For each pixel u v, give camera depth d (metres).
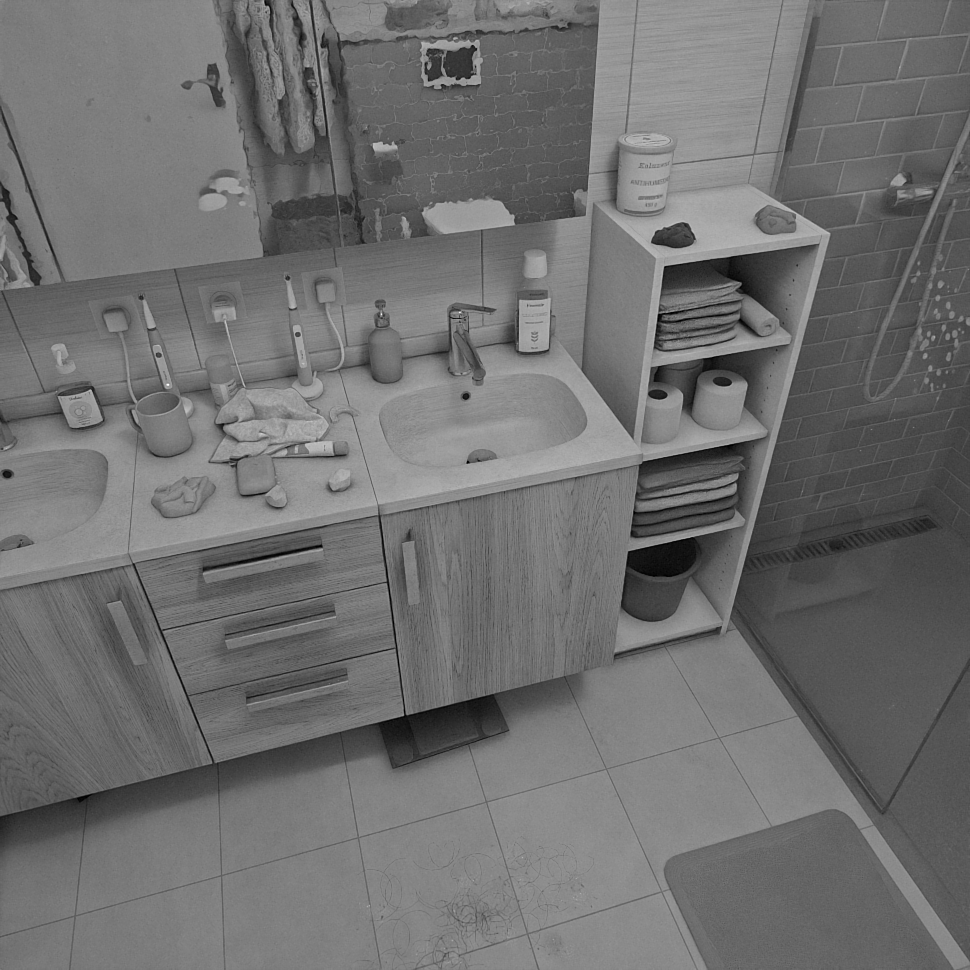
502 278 1.727
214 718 1.607
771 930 1.631
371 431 1.550
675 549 2.239
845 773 1.902
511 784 1.904
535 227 1.677
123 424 1.585
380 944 1.635
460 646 1.682
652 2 1.473
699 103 1.613
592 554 1.622
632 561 2.291
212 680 1.540
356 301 1.667
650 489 1.844
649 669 2.157
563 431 1.700
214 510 1.376
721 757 1.949
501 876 1.737
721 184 1.735
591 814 1.842
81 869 1.766
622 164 1.569
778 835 1.786
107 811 1.871
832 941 1.613
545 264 1.640
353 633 1.569
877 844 1.776
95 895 1.722
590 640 1.794
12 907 1.706
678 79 1.572
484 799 1.876
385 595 1.530
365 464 1.469
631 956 1.609
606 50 1.502
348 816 1.850
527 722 2.036
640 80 1.552
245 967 1.606
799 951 1.599
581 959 1.606
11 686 1.410
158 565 1.339
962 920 1.638
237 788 1.910
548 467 1.451
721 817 1.831
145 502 1.396
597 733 2.008
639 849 1.777
